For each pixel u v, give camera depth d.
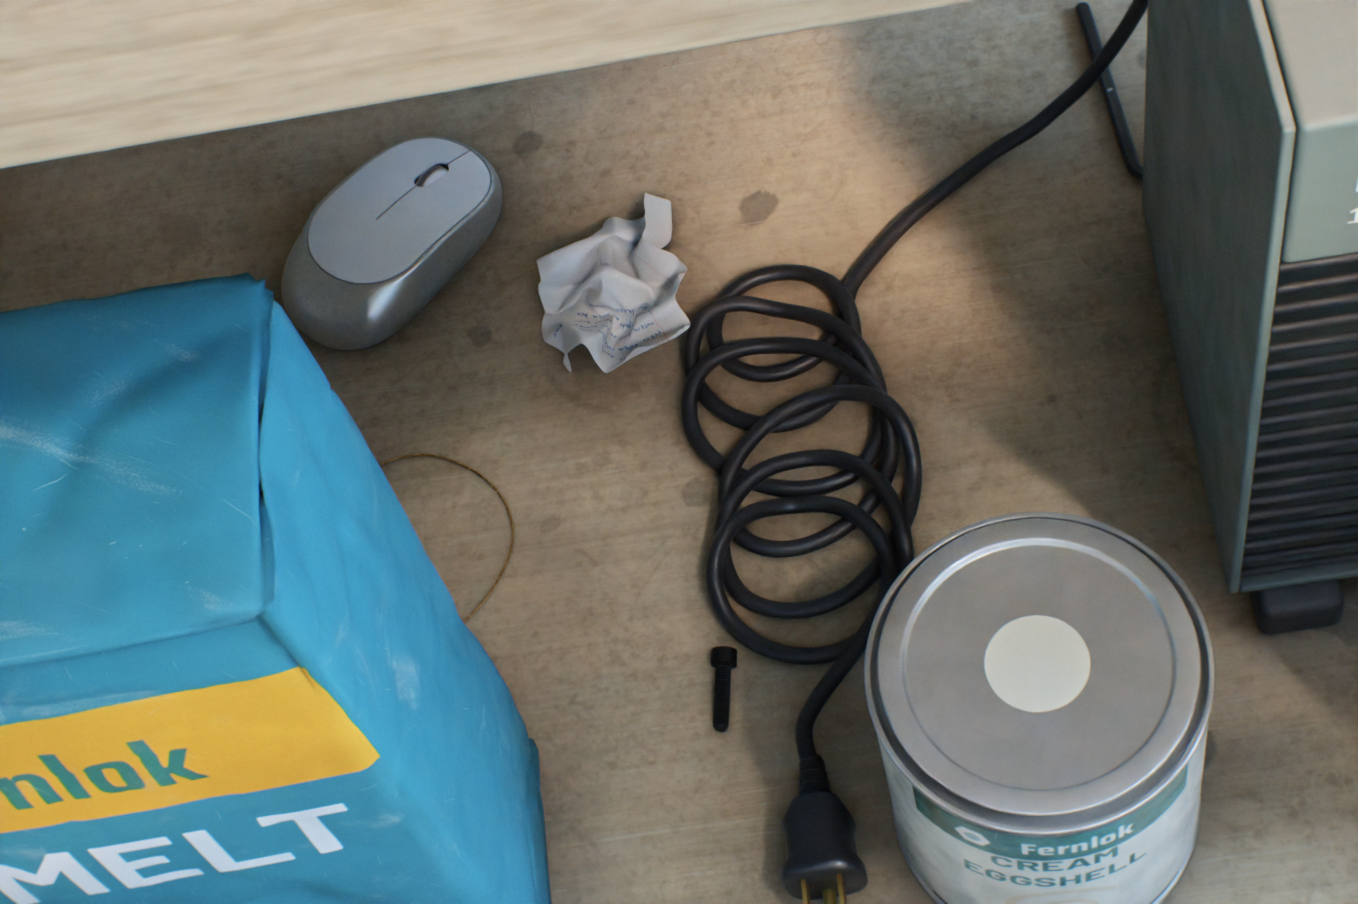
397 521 0.680
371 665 0.623
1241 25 0.626
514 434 0.938
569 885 0.843
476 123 1.016
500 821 0.754
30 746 0.594
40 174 1.043
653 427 0.929
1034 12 0.995
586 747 0.868
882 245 0.944
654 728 0.867
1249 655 0.842
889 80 0.990
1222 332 0.748
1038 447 0.896
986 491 0.891
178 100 0.303
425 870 0.695
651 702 0.872
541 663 0.887
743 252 0.961
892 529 0.884
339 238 0.961
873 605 0.864
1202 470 0.852
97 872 0.662
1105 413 0.898
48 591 0.556
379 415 0.953
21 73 0.296
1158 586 0.726
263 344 0.584
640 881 0.840
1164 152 0.822
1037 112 0.970
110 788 0.616
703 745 0.861
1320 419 0.856
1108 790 0.698
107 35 0.291
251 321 0.587
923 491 0.895
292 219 1.008
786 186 0.973
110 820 0.632
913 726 0.718
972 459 0.898
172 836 0.646
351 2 0.289
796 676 0.868
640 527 0.908
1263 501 0.772
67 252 1.019
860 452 0.908
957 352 0.922
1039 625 0.728
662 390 0.936
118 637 0.548
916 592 0.739
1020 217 0.947
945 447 0.903
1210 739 0.830
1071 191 0.949
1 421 0.578
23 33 0.289
